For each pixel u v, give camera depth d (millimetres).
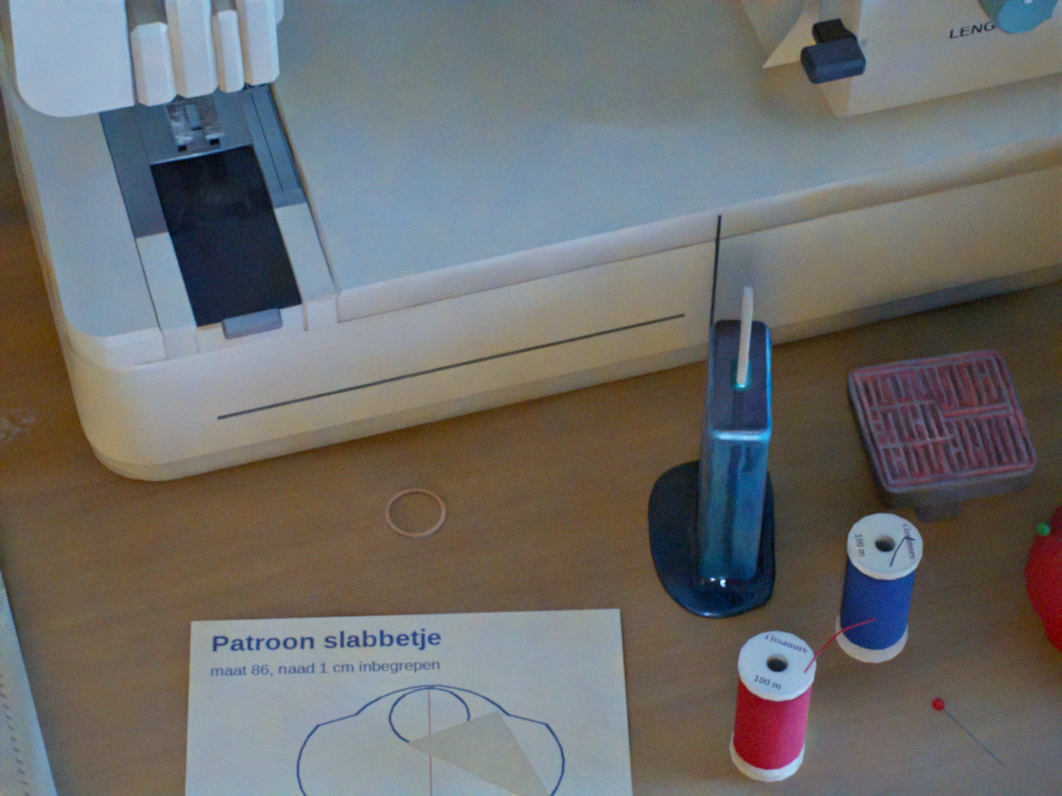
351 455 1121
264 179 1080
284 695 1056
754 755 1028
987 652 1070
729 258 1093
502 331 1088
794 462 1120
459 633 1072
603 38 1124
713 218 1074
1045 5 1054
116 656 1066
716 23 1129
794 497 1111
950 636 1074
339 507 1106
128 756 1041
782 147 1091
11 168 1207
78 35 971
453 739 1044
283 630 1072
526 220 1069
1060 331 1160
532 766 1039
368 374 1085
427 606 1080
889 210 1099
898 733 1049
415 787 1034
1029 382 1144
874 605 1043
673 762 1041
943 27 1072
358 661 1065
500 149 1089
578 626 1074
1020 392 1141
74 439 1125
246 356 1059
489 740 1044
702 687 1060
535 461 1120
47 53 973
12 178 1204
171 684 1059
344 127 1096
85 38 973
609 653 1067
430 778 1036
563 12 1132
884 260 1120
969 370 1095
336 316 1057
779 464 1120
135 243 1062
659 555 1089
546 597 1083
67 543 1096
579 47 1121
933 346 1155
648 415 1133
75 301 1045
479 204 1073
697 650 1069
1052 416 1134
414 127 1096
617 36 1125
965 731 1050
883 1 1053
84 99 993
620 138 1093
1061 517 1067
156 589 1084
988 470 1068
